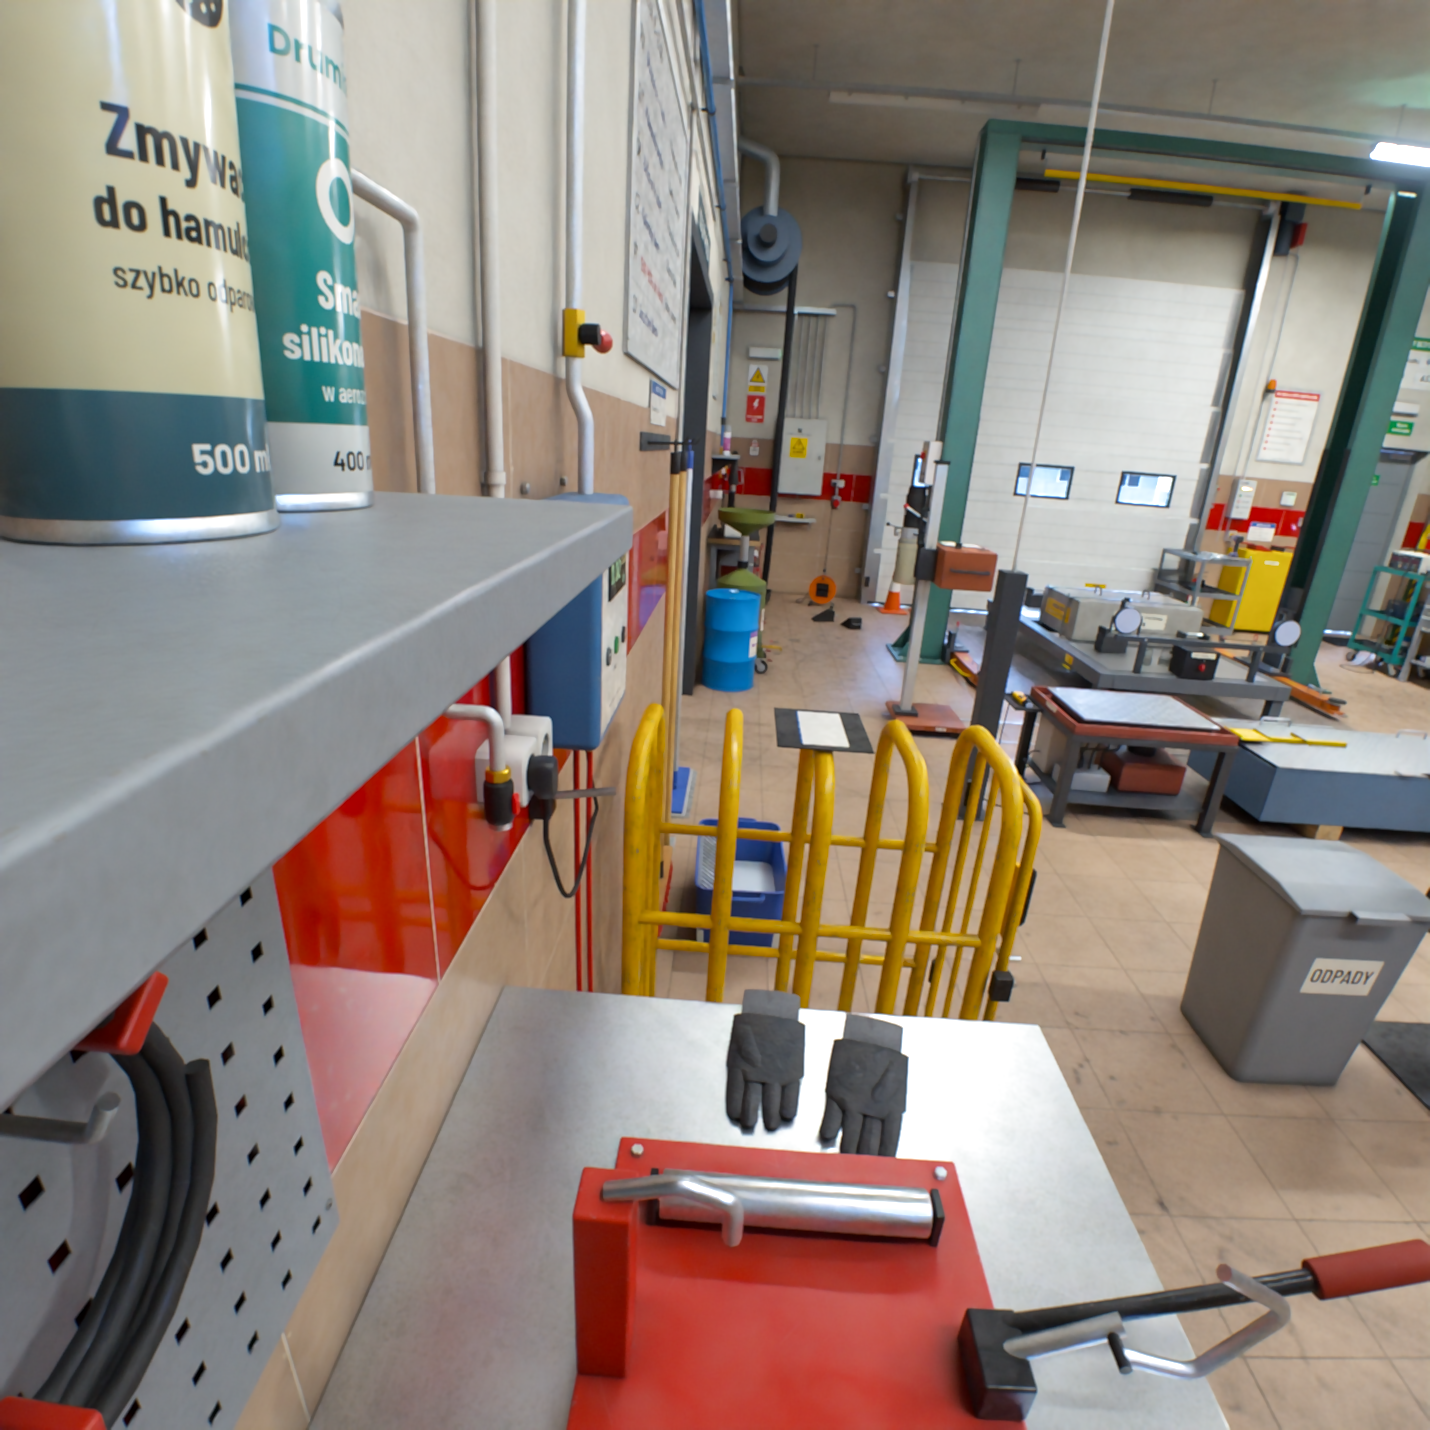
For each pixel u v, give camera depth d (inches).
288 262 8.92
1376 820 134.25
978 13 177.34
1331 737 148.69
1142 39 181.06
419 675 4.84
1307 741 141.69
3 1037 2.05
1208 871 124.74
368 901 22.86
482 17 24.57
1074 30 180.50
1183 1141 73.12
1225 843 83.51
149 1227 11.45
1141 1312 21.49
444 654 5.23
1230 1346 19.88
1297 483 312.00
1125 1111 76.50
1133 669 198.69
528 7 30.81
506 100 29.39
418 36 21.55
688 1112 31.80
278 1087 17.41
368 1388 21.38
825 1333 23.05
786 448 310.10
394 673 4.47
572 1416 20.53
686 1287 24.19
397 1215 26.33
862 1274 24.89
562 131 37.76
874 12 180.85
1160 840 134.50
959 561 162.56
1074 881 119.57
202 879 2.89
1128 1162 70.64
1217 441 302.22
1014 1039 36.90
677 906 107.14
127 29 5.67
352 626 4.49
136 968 2.56
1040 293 290.28
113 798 2.43
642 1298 23.77
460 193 25.84
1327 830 135.39
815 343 302.34
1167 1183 68.55
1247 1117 76.16
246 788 3.13
